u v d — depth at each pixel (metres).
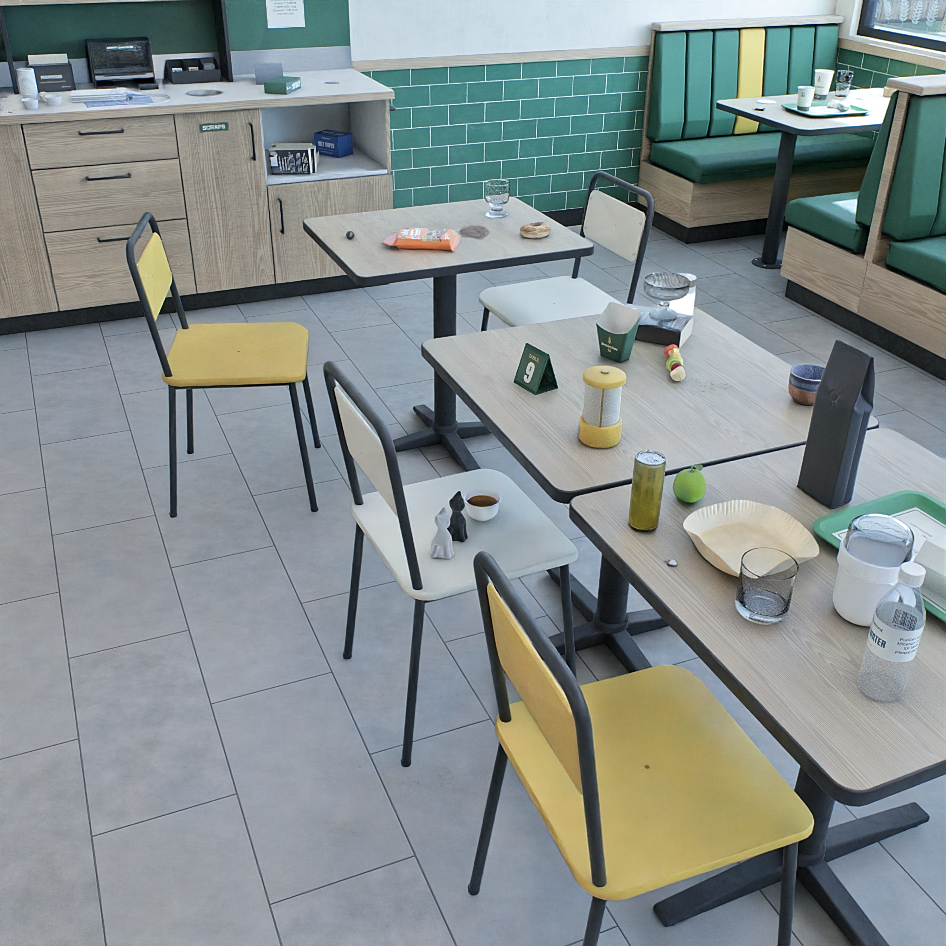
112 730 2.388
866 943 1.891
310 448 3.553
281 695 2.496
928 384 4.065
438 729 2.405
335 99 4.342
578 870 1.519
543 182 5.601
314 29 4.755
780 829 1.590
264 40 4.692
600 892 1.490
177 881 2.037
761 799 1.645
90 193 4.157
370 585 2.882
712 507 1.779
